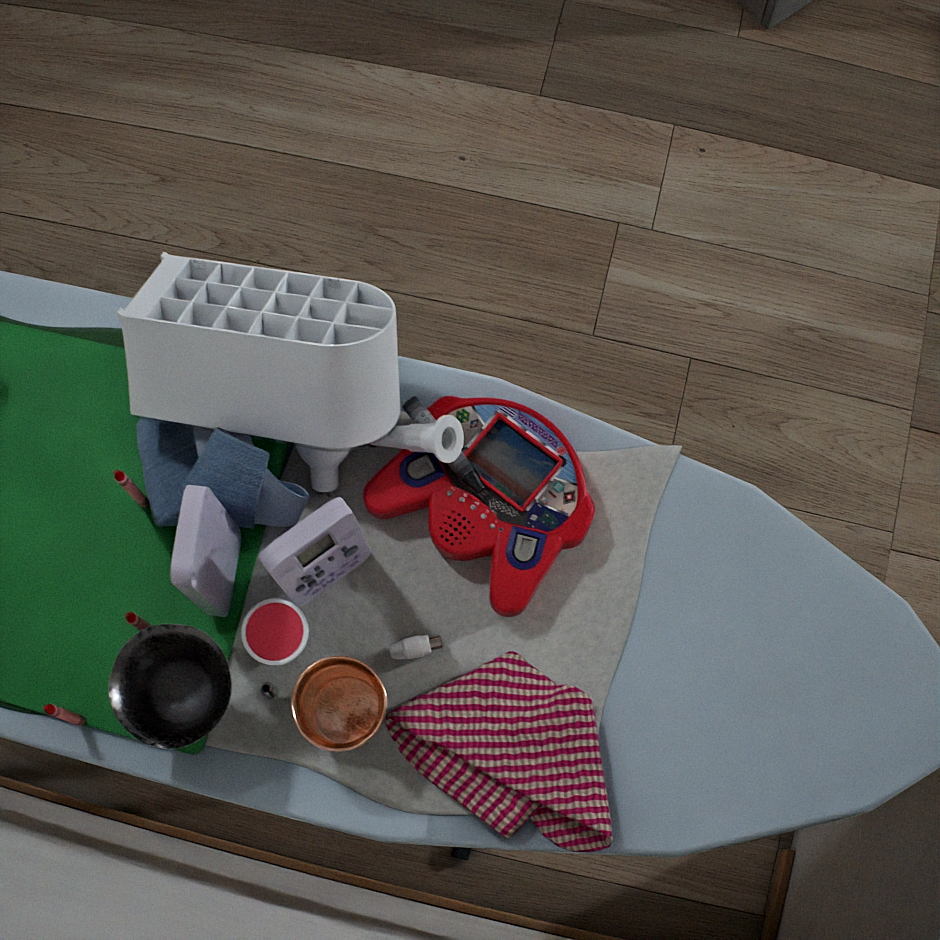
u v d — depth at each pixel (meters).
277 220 2.153
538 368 2.080
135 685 1.032
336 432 1.051
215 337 1.021
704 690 1.078
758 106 2.187
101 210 2.166
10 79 2.236
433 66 2.218
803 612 1.092
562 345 2.089
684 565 1.104
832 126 2.176
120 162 2.187
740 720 1.072
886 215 2.134
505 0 2.249
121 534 1.116
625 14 2.237
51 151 2.197
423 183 2.163
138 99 2.217
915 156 2.160
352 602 1.102
